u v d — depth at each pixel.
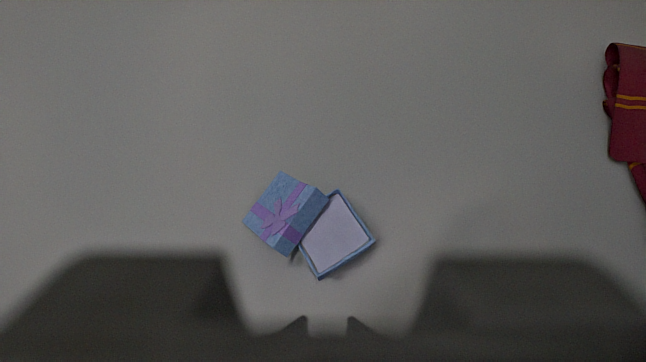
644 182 0.219
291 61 0.275
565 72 0.261
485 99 0.255
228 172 0.240
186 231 0.225
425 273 0.210
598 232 0.215
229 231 0.224
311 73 0.270
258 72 0.272
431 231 0.219
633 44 0.269
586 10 0.284
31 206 0.236
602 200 0.223
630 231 0.215
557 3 0.288
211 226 0.226
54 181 0.242
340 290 0.208
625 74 0.237
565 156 0.235
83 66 0.281
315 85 0.265
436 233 0.219
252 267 0.215
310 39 0.283
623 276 0.205
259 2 0.300
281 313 0.204
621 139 0.229
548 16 0.283
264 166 0.241
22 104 0.269
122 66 0.279
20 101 0.270
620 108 0.233
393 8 0.292
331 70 0.270
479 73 0.264
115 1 0.308
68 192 0.239
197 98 0.265
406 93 0.259
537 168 0.233
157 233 0.225
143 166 0.244
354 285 0.209
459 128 0.246
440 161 0.237
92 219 0.231
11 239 0.228
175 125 0.256
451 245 0.216
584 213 0.220
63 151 0.251
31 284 0.216
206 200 0.233
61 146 0.253
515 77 0.261
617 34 0.273
